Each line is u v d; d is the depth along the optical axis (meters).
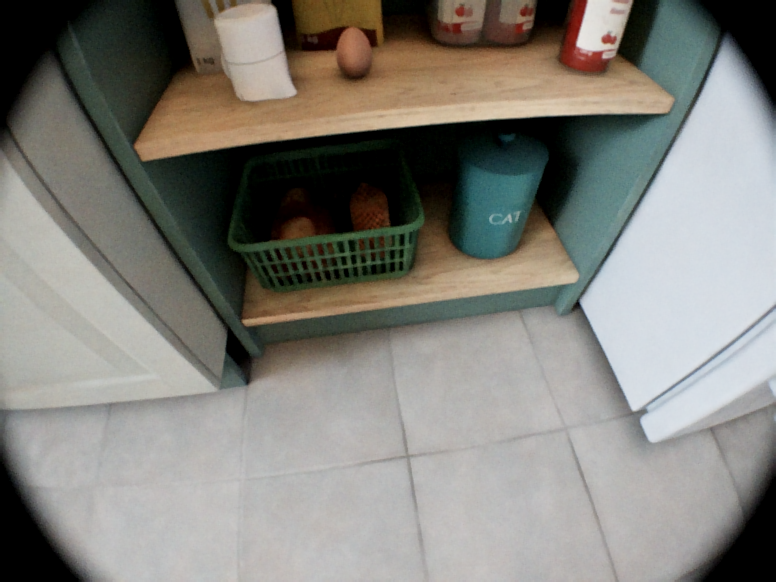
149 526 0.581
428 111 0.400
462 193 0.650
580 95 0.411
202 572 0.543
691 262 0.481
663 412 0.564
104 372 0.513
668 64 0.413
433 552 0.561
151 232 0.455
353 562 0.555
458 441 0.665
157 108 0.425
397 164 0.760
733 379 0.425
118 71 0.350
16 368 0.470
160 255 0.472
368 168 0.770
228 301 0.619
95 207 0.348
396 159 0.756
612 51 0.417
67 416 0.697
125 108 0.364
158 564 0.546
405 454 0.655
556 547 0.556
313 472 0.640
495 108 0.406
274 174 0.822
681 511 0.569
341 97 0.414
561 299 0.791
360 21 0.472
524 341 0.782
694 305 0.484
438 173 0.884
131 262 0.405
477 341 0.785
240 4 0.419
